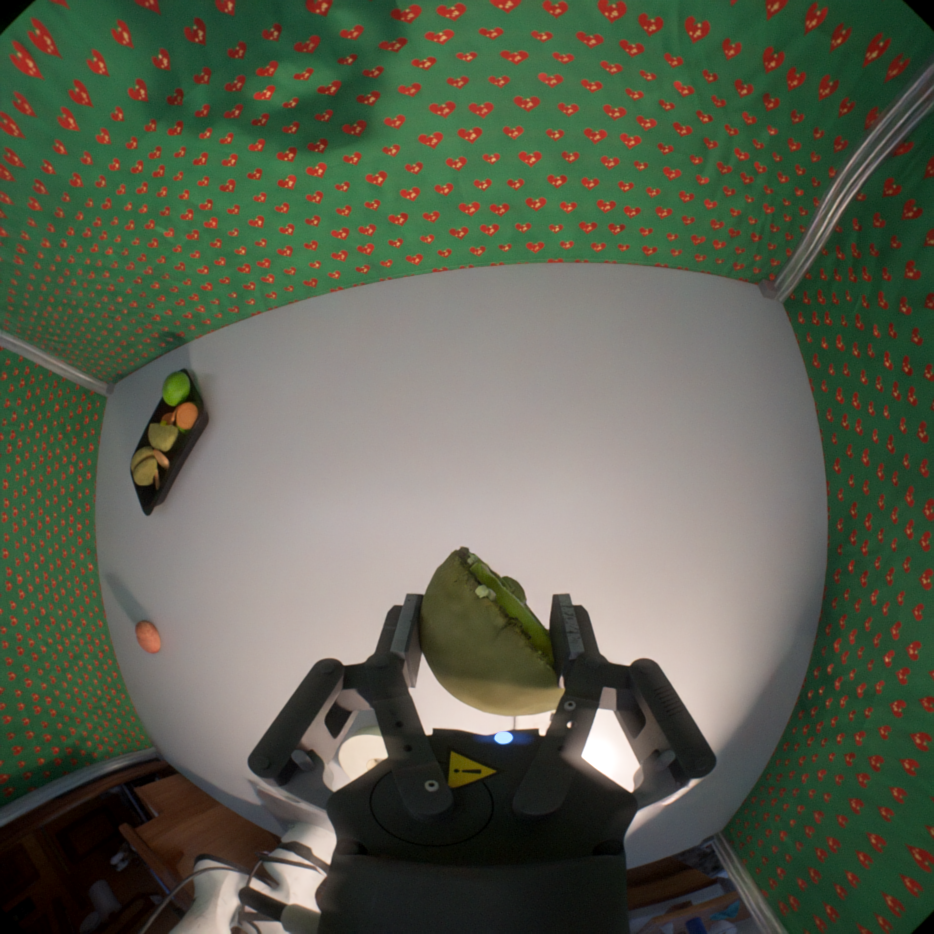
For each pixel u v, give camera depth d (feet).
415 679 0.433
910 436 0.403
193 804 2.170
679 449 1.453
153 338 1.805
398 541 1.574
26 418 0.823
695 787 1.103
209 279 1.453
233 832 2.392
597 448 1.509
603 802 0.201
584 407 1.542
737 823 0.727
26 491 0.857
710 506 1.394
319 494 1.662
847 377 0.950
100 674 1.399
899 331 0.334
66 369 1.404
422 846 0.167
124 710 1.507
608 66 0.396
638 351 1.541
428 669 1.471
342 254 1.537
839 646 0.830
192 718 1.604
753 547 1.326
